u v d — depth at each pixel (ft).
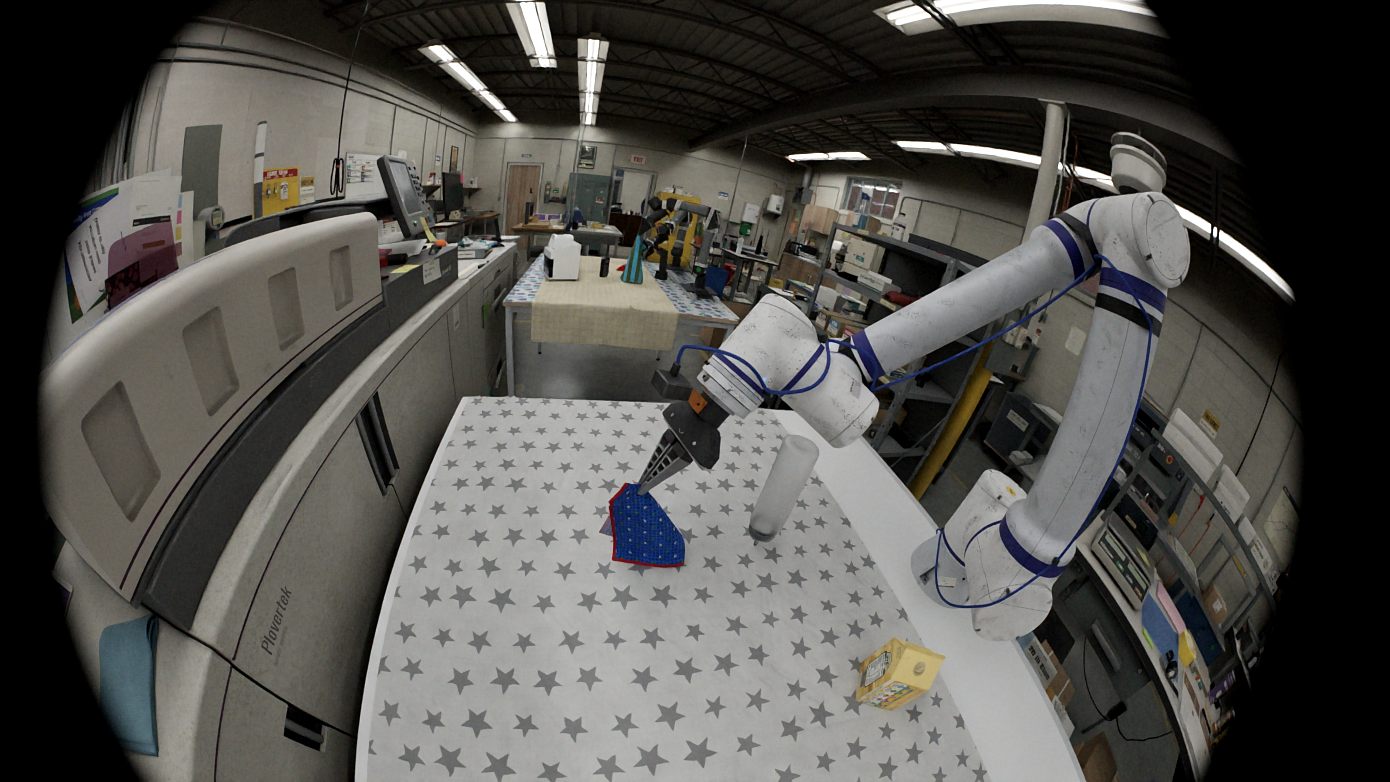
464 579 1.761
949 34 3.151
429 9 3.379
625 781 1.096
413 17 4.182
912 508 2.997
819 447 3.588
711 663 1.659
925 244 6.146
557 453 2.814
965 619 1.961
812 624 1.917
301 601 0.967
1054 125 2.227
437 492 2.215
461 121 14.712
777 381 1.615
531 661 1.491
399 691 1.133
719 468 3.025
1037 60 1.995
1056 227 0.929
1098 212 0.643
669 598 1.959
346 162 6.578
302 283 1.103
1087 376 0.897
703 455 1.644
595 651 1.615
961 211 11.331
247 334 0.777
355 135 6.425
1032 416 7.993
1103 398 0.809
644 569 2.097
